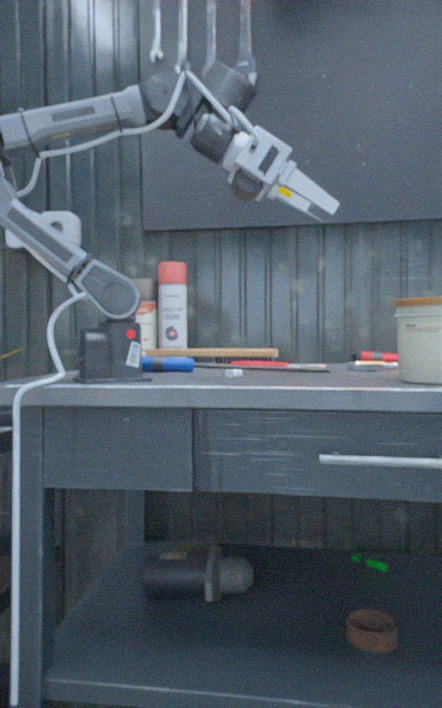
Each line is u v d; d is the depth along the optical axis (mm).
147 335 1335
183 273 1337
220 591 1044
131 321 870
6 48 1488
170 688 810
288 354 1387
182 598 1079
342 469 762
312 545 1383
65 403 789
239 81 838
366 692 802
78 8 1458
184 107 825
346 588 1120
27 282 1488
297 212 1368
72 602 1478
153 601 1068
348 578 1166
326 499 1377
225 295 1409
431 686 818
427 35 1320
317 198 848
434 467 703
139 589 1118
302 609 1036
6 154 834
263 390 747
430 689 811
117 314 813
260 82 1378
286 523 1392
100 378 820
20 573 834
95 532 1467
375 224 1352
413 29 1324
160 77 822
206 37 1397
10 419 1432
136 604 1057
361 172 1345
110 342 824
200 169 1403
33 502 830
